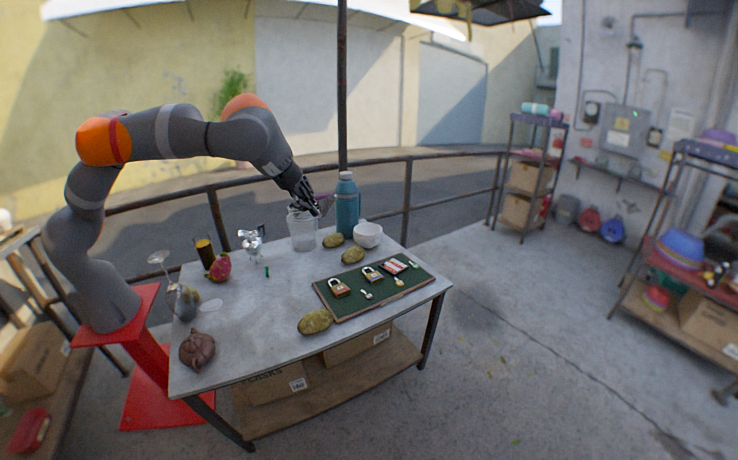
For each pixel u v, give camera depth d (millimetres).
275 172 548
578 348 1018
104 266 545
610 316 1142
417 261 920
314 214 679
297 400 766
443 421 797
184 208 2849
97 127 309
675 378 640
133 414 612
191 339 463
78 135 291
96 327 501
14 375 271
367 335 958
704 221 1101
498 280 1640
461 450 674
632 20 1232
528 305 1385
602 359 911
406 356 971
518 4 1827
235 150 442
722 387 469
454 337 1210
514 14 2164
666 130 1358
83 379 482
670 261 845
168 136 402
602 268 1674
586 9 1584
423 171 4570
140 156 399
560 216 2495
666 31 1019
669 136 1344
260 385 684
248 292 733
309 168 1223
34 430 245
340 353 906
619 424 577
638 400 634
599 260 1791
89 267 477
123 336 532
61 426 302
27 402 294
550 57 8125
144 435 560
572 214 2386
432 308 859
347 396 798
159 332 1078
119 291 584
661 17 999
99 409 567
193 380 426
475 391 909
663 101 1299
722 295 534
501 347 1118
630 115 1586
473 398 879
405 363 939
